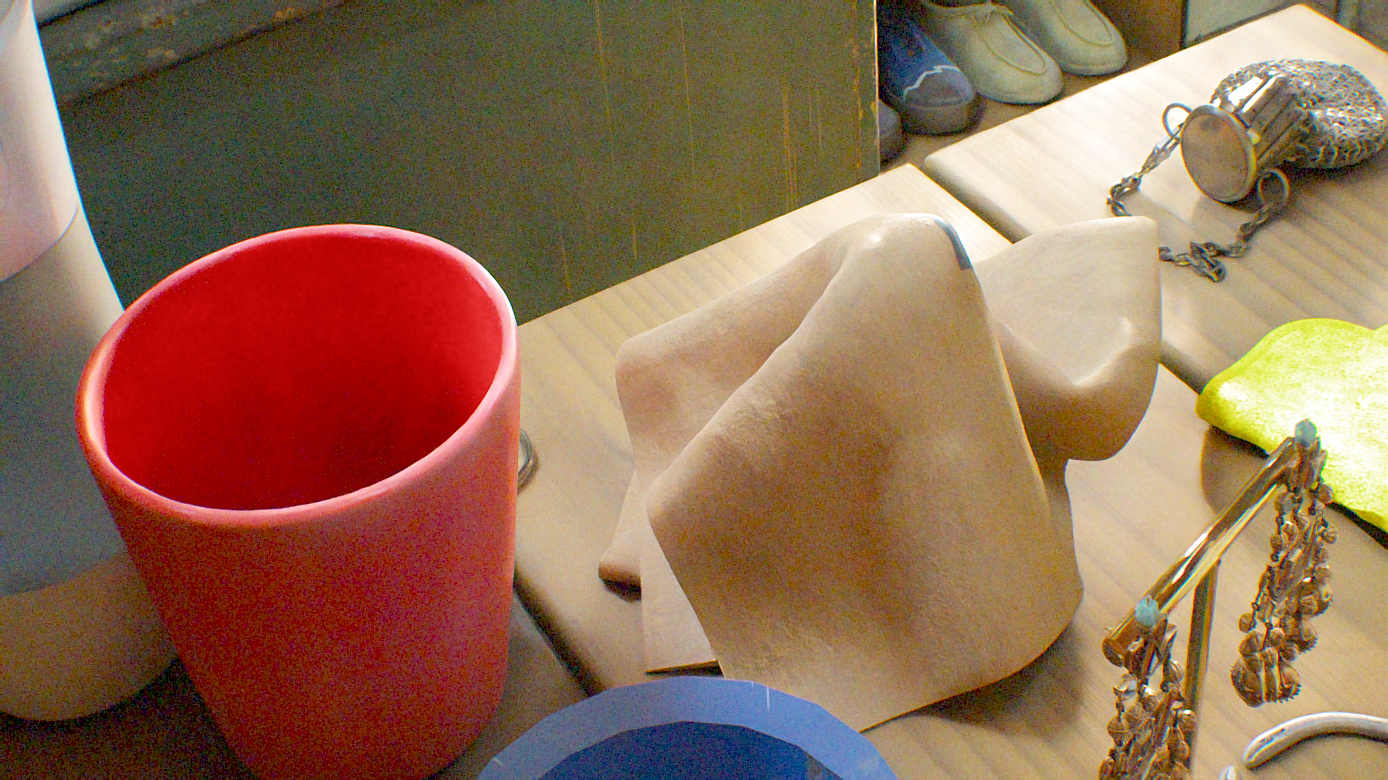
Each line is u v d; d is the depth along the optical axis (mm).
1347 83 674
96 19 600
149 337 462
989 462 459
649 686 451
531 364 596
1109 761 292
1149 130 672
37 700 480
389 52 669
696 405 519
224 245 669
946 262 461
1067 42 2300
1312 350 562
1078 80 2293
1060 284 542
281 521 394
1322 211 626
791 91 770
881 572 469
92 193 633
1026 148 669
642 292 621
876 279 455
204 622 422
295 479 503
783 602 475
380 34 664
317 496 508
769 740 442
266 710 438
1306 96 660
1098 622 491
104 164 631
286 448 499
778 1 747
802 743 438
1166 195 640
